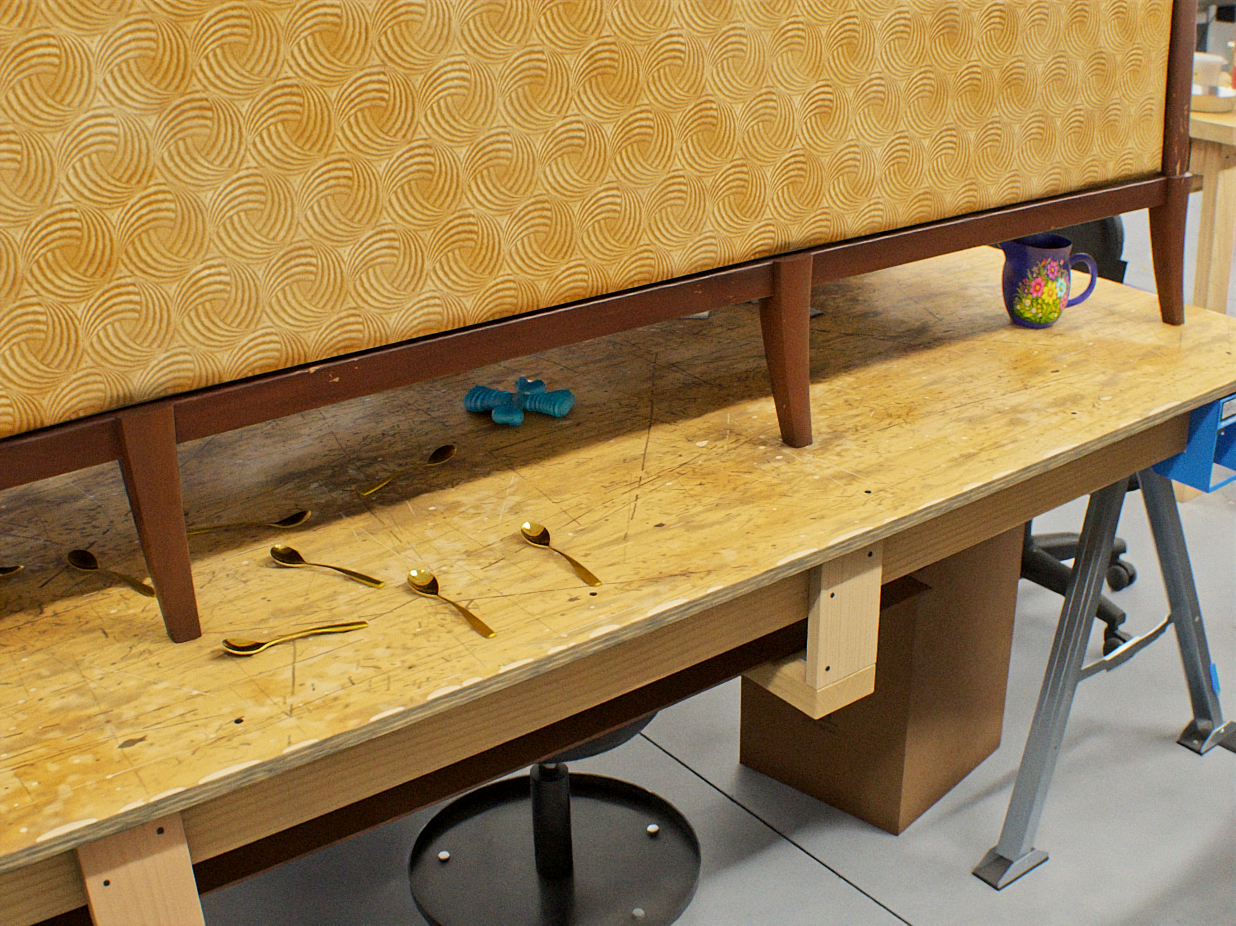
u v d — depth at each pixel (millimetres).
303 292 1305
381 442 1739
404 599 1383
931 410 1774
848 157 1622
